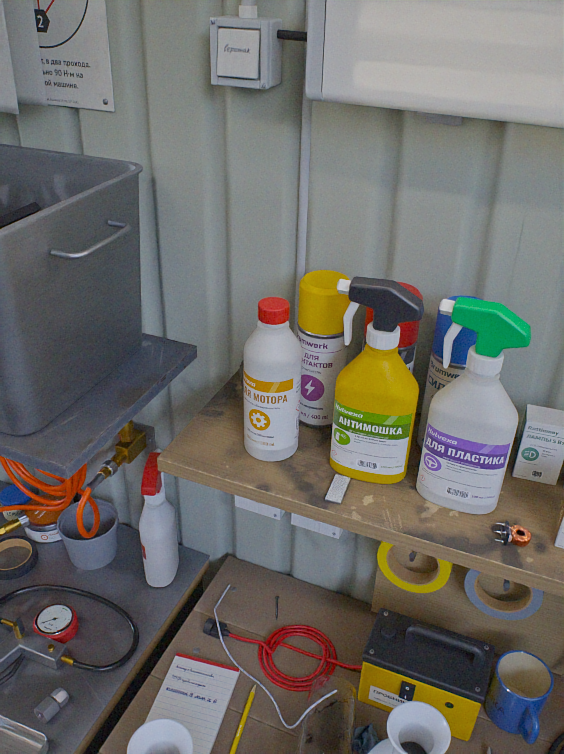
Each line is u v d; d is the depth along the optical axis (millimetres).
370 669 965
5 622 1087
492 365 682
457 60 627
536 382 865
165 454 849
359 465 801
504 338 665
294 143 839
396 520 760
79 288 843
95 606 1182
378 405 751
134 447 1164
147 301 1052
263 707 1009
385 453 783
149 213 980
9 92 841
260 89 814
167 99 868
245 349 783
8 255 712
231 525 1245
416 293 795
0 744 963
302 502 782
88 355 900
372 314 797
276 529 1186
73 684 1053
